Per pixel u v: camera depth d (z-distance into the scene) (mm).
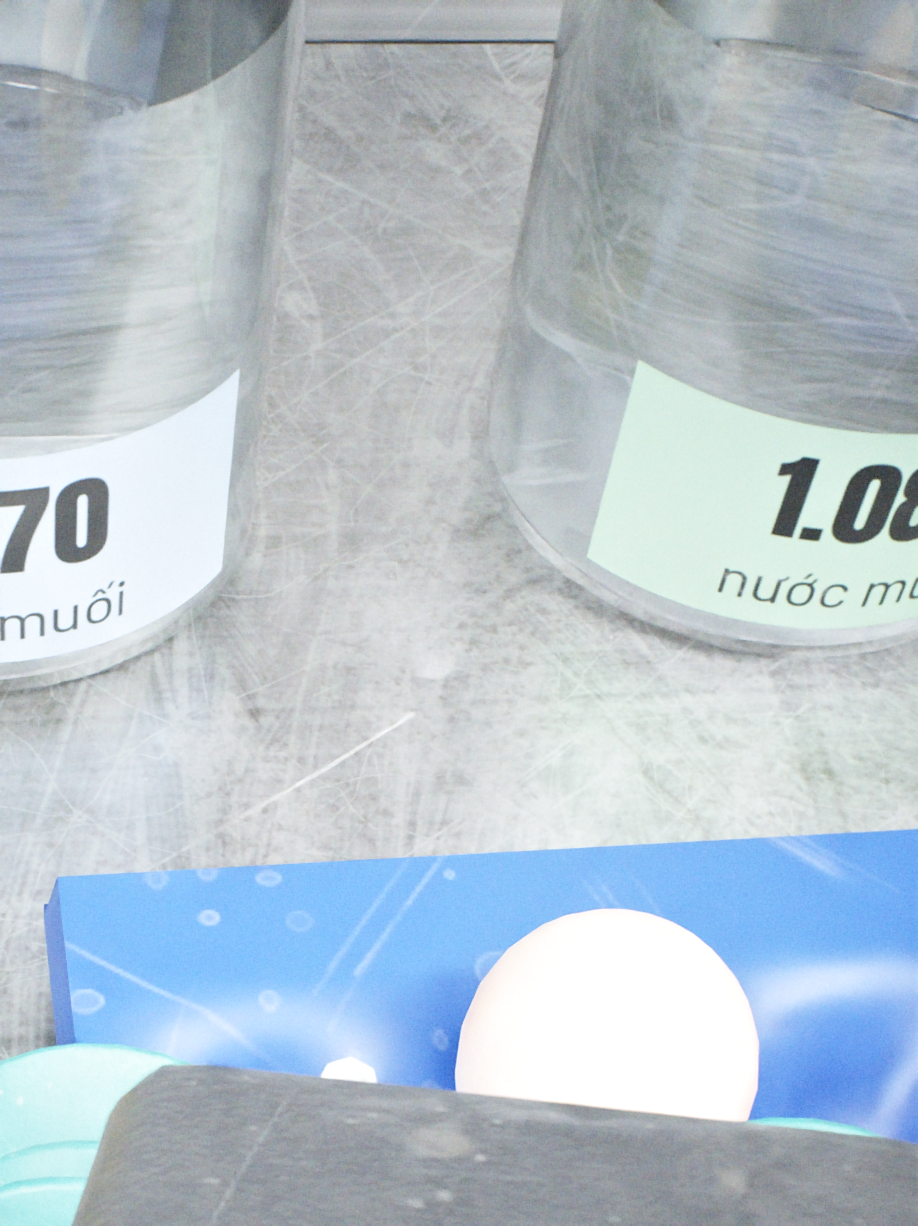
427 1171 73
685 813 402
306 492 447
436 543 441
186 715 406
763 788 407
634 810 401
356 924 344
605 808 401
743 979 345
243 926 342
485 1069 305
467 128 534
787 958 347
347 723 409
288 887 348
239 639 420
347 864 352
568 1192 72
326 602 428
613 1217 71
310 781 399
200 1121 75
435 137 531
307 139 526
